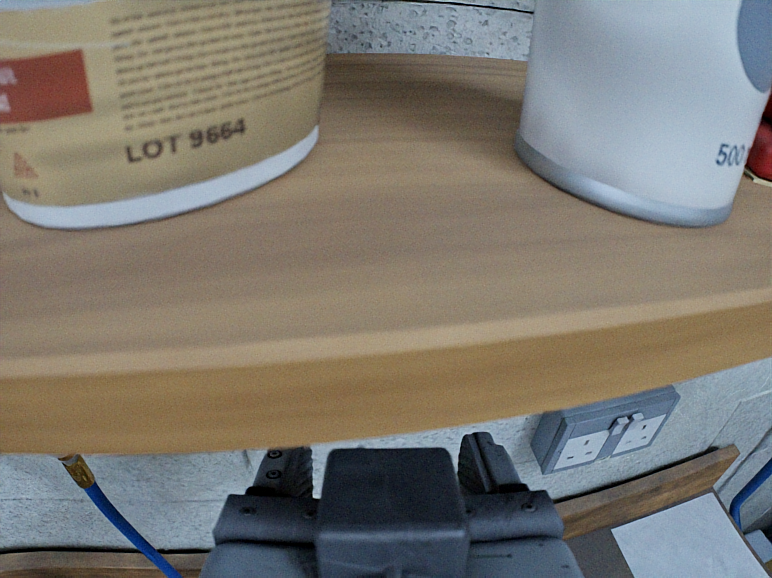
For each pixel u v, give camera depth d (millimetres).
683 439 614
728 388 558
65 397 64
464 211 101
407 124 145
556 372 81
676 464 667
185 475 439
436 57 242
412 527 92
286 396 72
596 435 447
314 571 104
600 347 79
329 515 96
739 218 112
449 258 86
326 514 96
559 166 111
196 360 66
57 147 76
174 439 74
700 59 78
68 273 79
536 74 110
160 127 80
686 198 97
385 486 106
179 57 74
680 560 592
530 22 249
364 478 109
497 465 162
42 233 90
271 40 85
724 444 680
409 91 178
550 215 102
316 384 71
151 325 69
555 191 112
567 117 103
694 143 89
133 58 70
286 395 72
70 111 72
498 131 145
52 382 62
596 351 80
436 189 108
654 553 606
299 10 88
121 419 69
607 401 445
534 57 110
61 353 63
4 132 74
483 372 77
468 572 103
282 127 101
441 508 98
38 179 81
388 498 102
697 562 586
